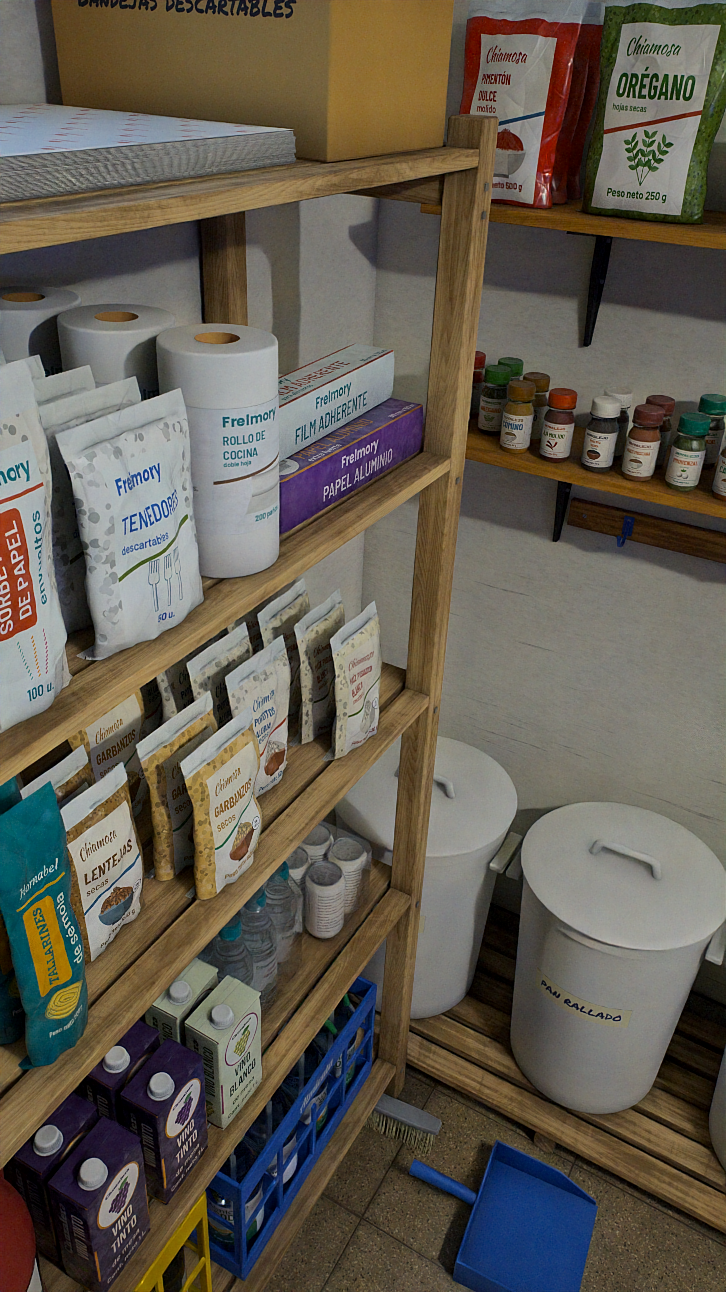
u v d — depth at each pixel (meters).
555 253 1.633
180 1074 1.208
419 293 1.781
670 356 1.613
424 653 1.472
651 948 1.661
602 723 1.986
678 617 1.805
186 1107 1.223
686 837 1.889
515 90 1.387
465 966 2.088
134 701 1.186
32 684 0.760
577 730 2.023
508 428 1.590
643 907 1.725
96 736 1.138
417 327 1.811
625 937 1.672
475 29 1.389
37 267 1.137
